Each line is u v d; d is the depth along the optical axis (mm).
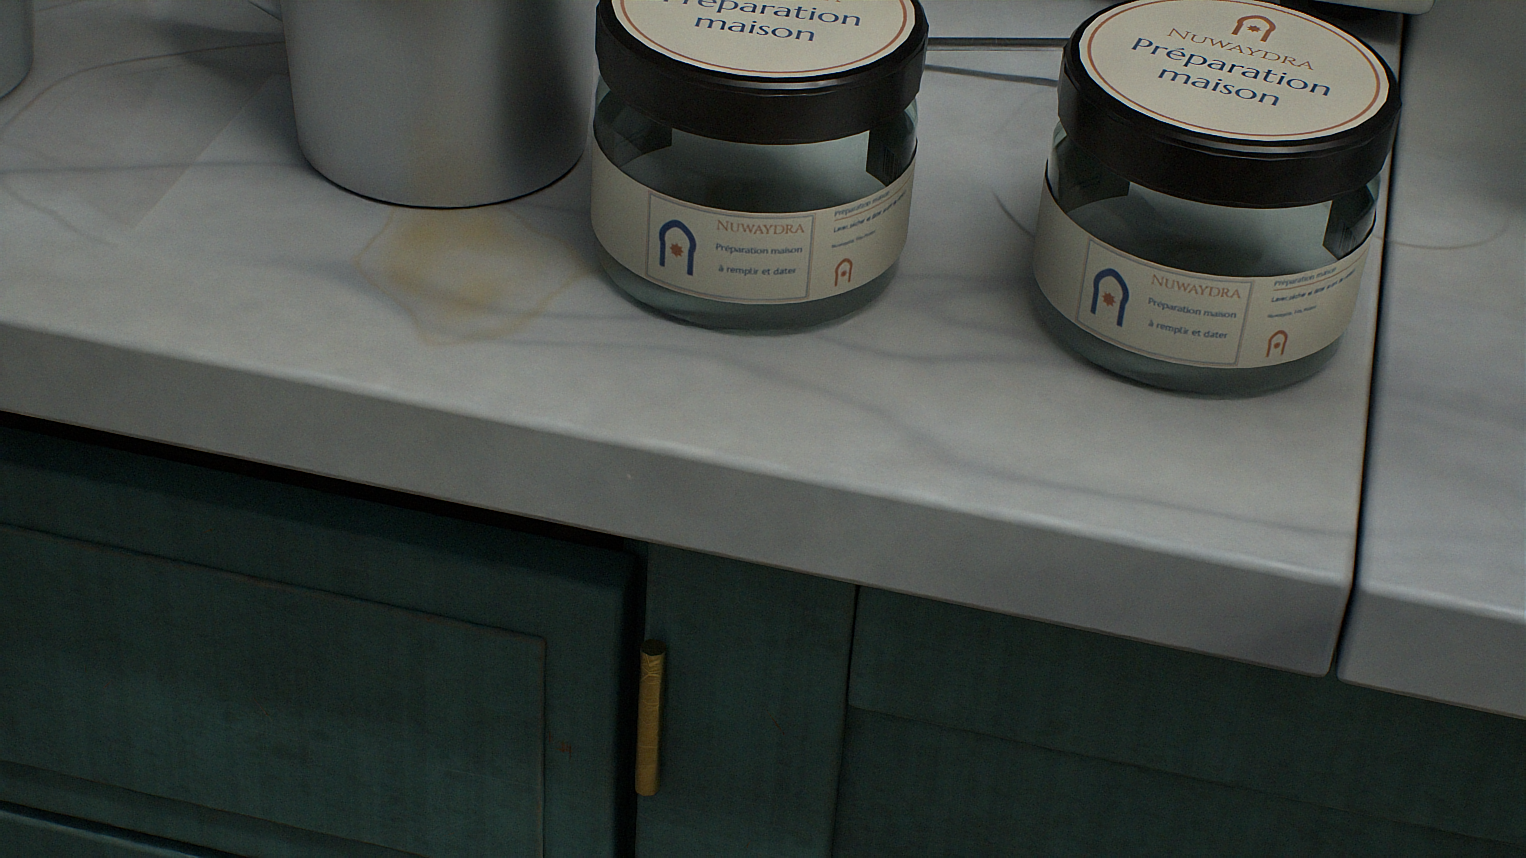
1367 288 675
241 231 664
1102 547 585
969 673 647
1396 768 631
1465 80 776
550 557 670
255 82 729
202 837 753
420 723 701
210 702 717
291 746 719
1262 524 588
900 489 591
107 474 688
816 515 599
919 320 649
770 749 678
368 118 663
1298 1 814
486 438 611
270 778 729
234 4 768
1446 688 583
